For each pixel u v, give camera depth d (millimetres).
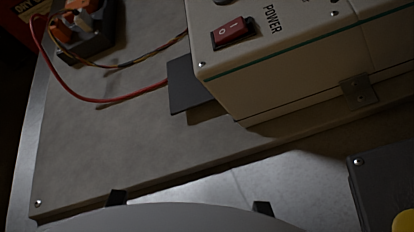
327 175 338
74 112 512
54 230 77
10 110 2341
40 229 441
